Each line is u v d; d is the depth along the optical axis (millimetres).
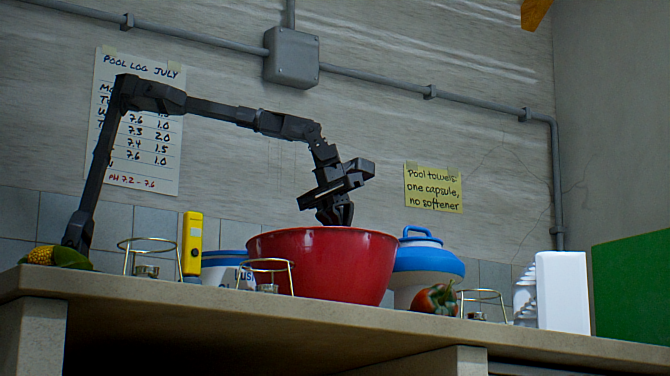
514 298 3296
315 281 2792
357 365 3012
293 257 2800
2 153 3084
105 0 3329
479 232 3775
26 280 2326
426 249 3055
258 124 2903
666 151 3715
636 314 3322
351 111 3645
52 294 2351
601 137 3899
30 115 3144
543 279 3061
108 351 2804
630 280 3354
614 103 3888
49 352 2342
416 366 2891
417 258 3029
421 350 2874
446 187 3749
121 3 3351
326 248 2796
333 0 3712
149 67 3342
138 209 3218
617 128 3861
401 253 3048
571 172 3957
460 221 3748
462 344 2824
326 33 3669
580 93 3994
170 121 3334
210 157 3371
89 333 2643
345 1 3734
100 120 3233
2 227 3030
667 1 3820
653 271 3317
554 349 2917
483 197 3816
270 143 3477
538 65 4071
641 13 3883
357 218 3563
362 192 3594
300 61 3527
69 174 3158
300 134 2895
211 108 2906
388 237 2868
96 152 2865
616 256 3397
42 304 2357
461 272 3079
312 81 3532
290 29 3539
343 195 2878
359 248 2815
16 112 3128
